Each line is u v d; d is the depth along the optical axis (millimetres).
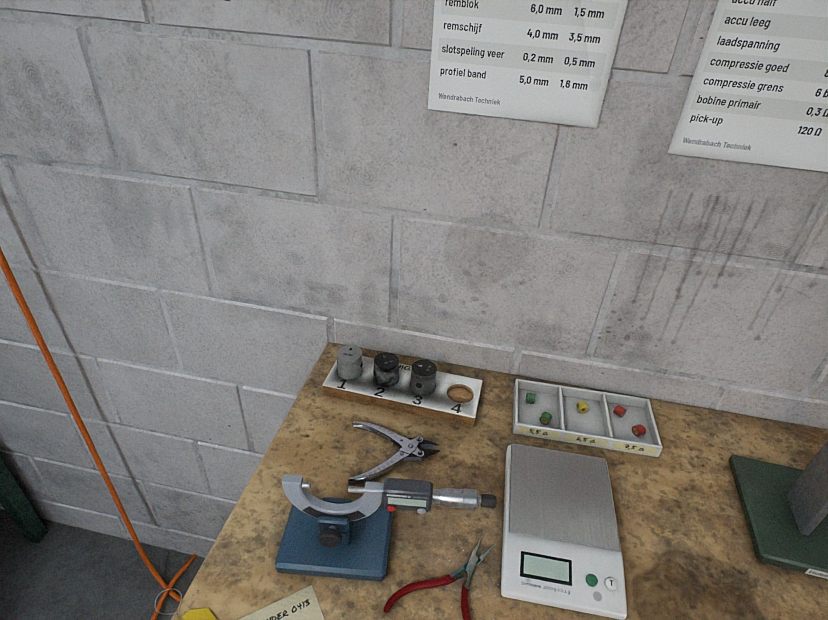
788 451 771
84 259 927
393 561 598
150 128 754
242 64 675
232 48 666
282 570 573
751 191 641
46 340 1079
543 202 703
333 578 578
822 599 591
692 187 652
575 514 625
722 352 777
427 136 681
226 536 611
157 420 1161
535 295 786
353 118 687
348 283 842
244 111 711
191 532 1428
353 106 678
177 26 670
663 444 767
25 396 1211
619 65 592
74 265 940
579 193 684
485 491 683
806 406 802
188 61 687
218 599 553
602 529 611
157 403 1125
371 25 620
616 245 721
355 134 699
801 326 729
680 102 601
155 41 681
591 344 822
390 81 651
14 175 858
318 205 775
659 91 599
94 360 1092
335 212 773
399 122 678
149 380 1086
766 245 674
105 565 1465
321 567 570
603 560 587
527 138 657
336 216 776
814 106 573
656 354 802
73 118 770
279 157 740
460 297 815
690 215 672
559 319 801
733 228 670
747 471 715
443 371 871
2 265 893
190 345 1001
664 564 615
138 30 683
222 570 578
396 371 795
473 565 593
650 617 564
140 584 1428
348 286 845
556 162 673
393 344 897
